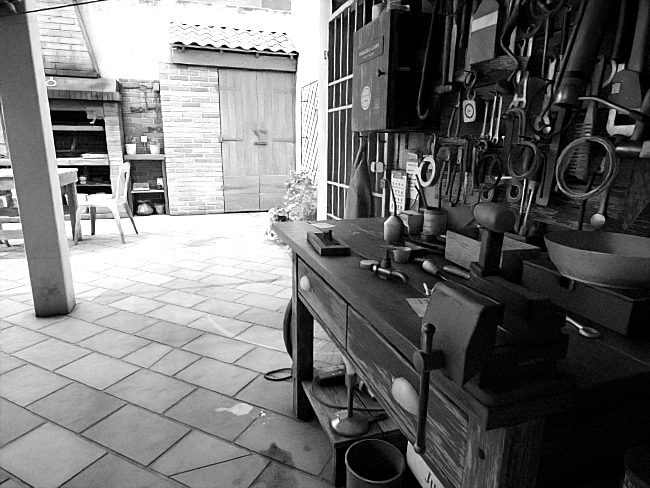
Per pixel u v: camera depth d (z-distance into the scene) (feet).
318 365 6.871
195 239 15.866
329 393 5.127
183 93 19.864
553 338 1.834
